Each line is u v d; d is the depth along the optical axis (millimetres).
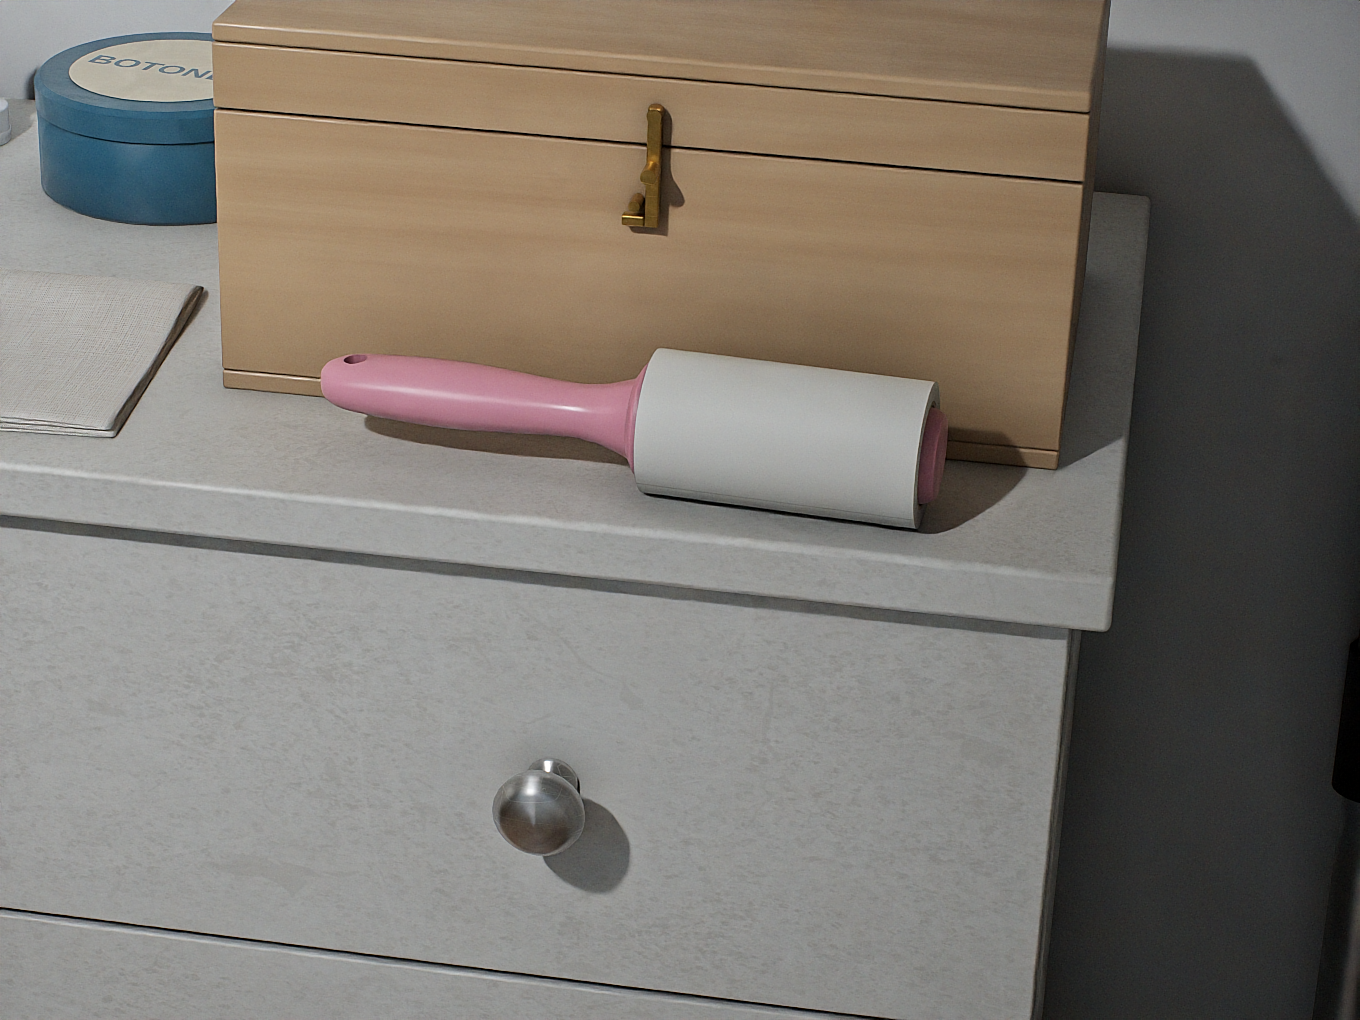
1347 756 1476
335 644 1142
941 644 1100
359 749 1160
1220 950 1601
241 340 1176
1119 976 1618
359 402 1120
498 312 1153
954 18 1155
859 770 1127
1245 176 1422
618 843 1158
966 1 1176
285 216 1151
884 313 1127
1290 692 1531
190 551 1135
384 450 1140
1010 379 1130
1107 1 1190
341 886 1188
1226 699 1538
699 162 1114
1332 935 1510
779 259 1125
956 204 1105
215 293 1273
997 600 1075
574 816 1122
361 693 1149
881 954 1160
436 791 1162
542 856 1166
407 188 1137
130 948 1217
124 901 1208
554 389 1111
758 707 1123
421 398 1113
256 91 1131
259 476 1116
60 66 1372
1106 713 1553
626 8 1153
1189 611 1521
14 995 1237
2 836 1205
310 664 1147
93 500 1119
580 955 1183
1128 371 1231
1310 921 1585
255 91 1131
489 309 1153
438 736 1151
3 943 1227
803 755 1129
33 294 1244
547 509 1099
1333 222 1425
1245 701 1537
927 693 1109
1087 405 1199
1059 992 1628
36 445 1134
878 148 1101
